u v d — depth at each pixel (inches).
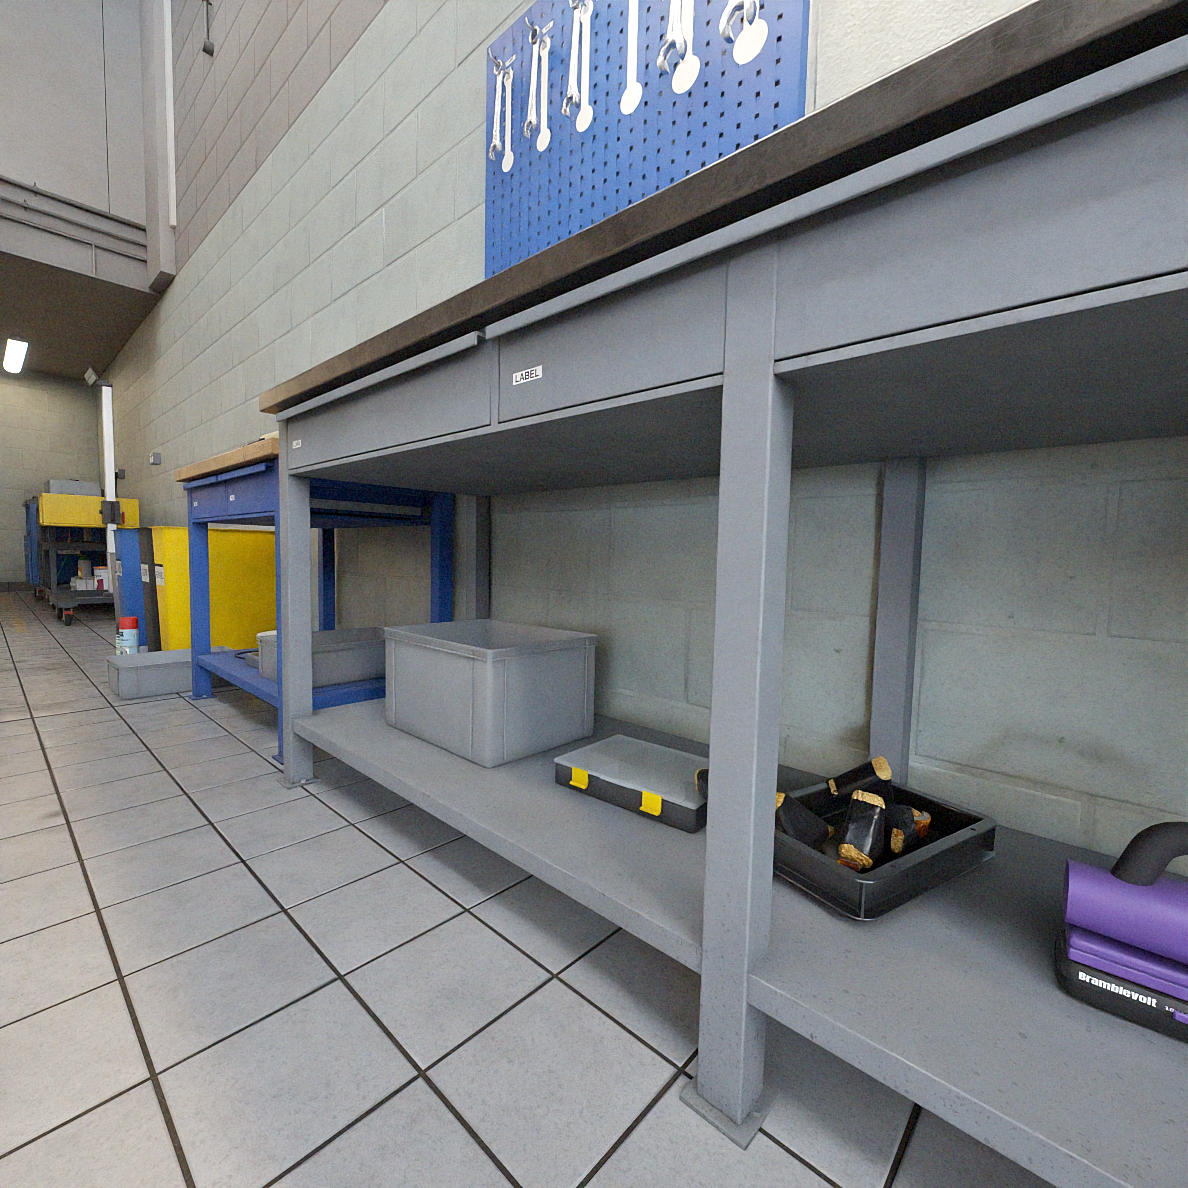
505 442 33.02
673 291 22.35
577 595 57.88
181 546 93.12
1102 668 30.98
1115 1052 18.17
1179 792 29.14
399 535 81.44
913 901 26.01
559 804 35.24
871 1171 20.36
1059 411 23.67
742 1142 21.02
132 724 68.92
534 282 25.89
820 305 18.55
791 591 42.69
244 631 101.14
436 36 70.97
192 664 81.34
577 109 53.84
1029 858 30.05
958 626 35.51
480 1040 25.43
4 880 36.64
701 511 47.63
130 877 37.27
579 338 25.84
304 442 47.33
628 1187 19.66
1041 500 32.50
